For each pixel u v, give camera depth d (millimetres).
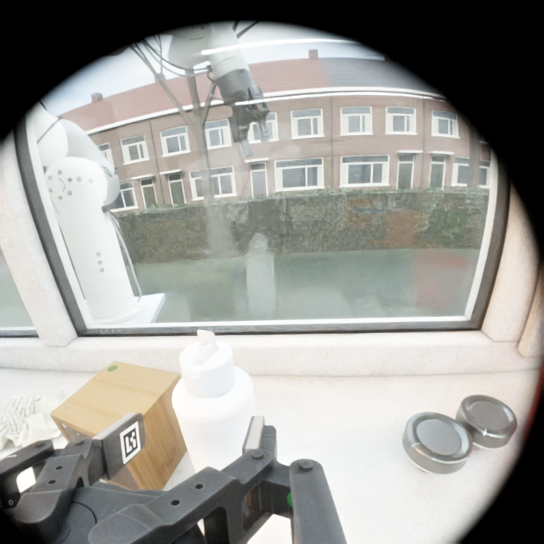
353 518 196
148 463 213
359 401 307
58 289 377
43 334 387
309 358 341
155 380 241
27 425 285
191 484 77
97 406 217
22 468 94
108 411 210
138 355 378
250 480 86
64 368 417
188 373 160
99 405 217
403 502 200
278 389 340
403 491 208
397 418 278
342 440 263
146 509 65
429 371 325
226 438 168
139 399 220
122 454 133
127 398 223
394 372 333
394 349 317
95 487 84
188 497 71
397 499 203
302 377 356
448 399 290
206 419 158
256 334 368
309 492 78
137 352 376
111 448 125
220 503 75
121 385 239
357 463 239
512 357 298
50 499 64
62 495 69
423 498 199
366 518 194
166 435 235
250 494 97
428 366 322
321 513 68
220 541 81
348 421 284
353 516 197
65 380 399
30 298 357
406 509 194
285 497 90
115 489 84
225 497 76
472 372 317
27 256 325
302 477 85
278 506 91
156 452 222
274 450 113
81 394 232
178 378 246
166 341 378
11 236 313
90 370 409
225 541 79
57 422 213
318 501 73
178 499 70
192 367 160
